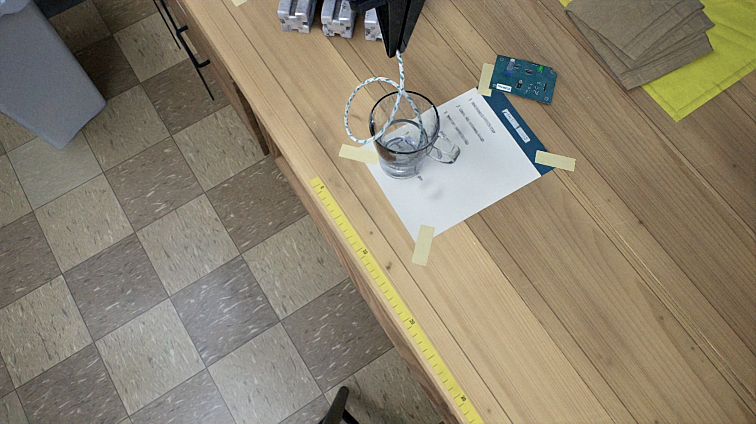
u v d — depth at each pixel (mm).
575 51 763
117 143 1723
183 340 1518
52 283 1573
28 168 1696
